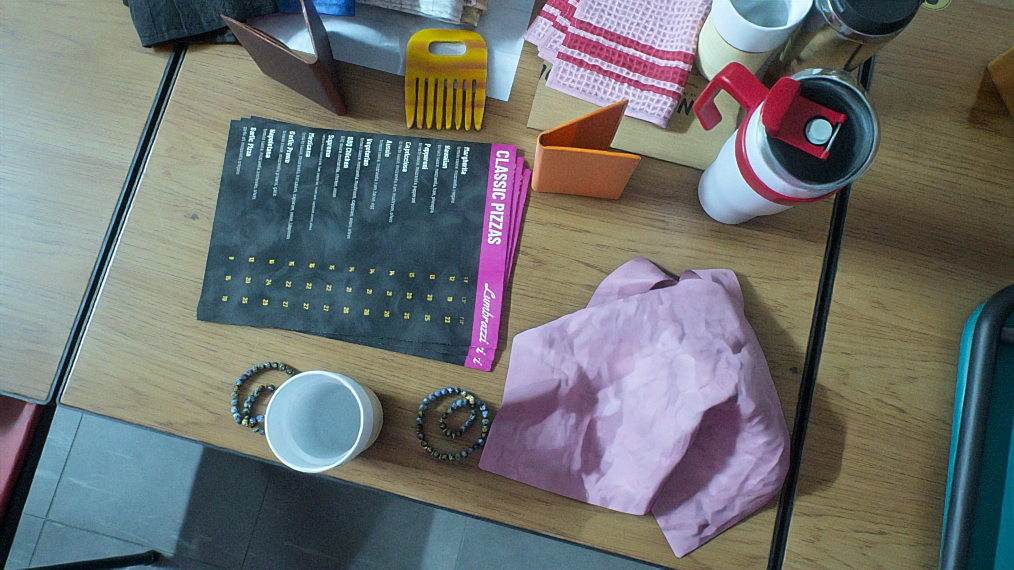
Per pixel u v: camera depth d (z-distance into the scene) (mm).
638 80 719
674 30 721
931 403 679
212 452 1390
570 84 723
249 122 722
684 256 704
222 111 729
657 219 710
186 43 742
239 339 688
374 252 700
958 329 692
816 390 681
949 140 725
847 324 692
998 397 663
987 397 643
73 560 1355
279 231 703
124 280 698
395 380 682
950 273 701
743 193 573
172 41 742
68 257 702
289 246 700
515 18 747
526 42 743
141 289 697
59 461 1386
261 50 657
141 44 742
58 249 703
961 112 731
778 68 710
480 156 716
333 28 745
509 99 732
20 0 750
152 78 735
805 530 659
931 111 731
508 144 724
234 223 704
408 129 726
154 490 1377
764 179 518
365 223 705
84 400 678
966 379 668
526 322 692
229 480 1381
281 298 691
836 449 672
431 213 706
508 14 748
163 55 740
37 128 725
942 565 627
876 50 613
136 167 722
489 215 705
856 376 684
